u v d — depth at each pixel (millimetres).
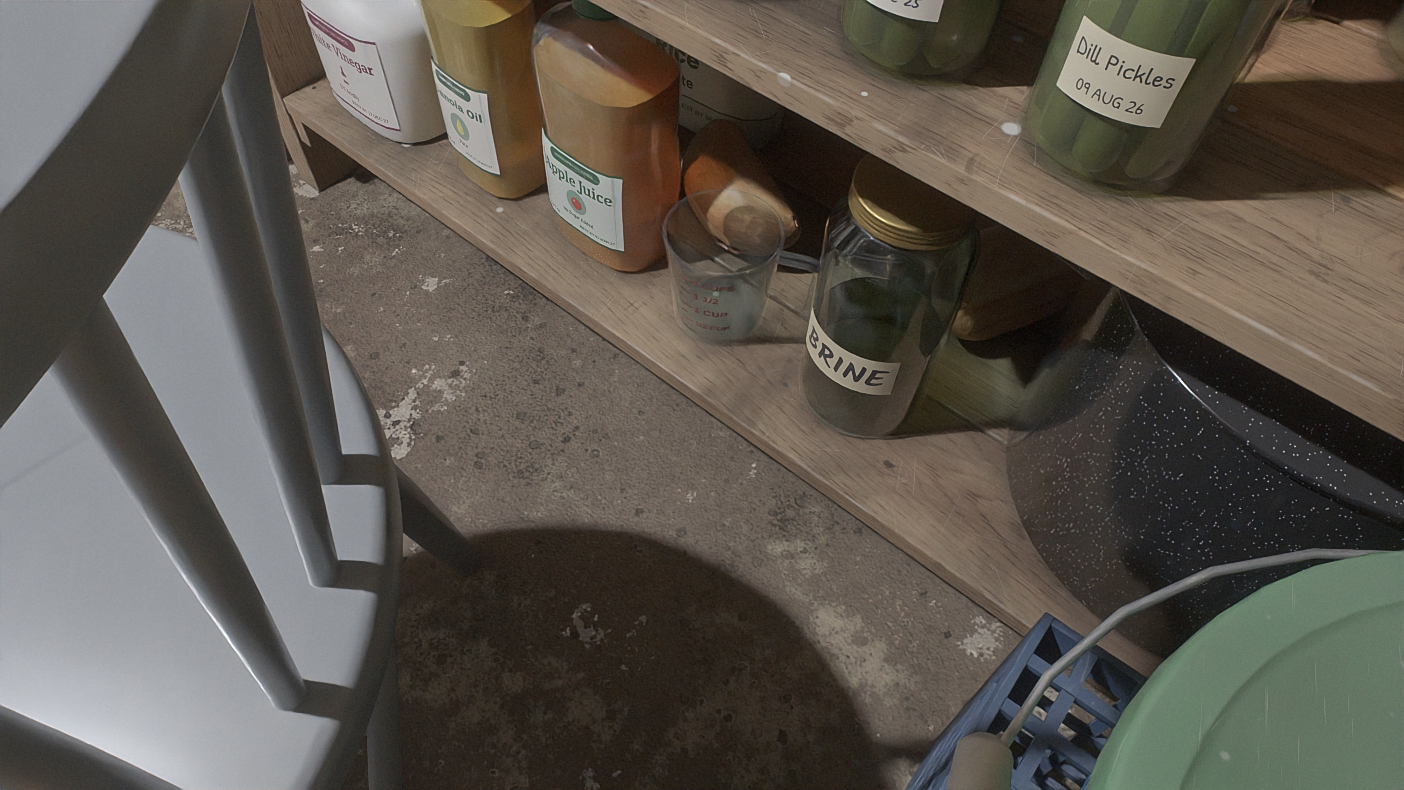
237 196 216
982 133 490
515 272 914
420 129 975
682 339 852
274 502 410
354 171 1170
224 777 347
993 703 528
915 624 848
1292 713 265
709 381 826
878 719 799
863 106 500
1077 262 462
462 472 927
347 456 424
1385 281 436
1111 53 407
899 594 864
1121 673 543
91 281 138
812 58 523
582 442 950
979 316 795
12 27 144
